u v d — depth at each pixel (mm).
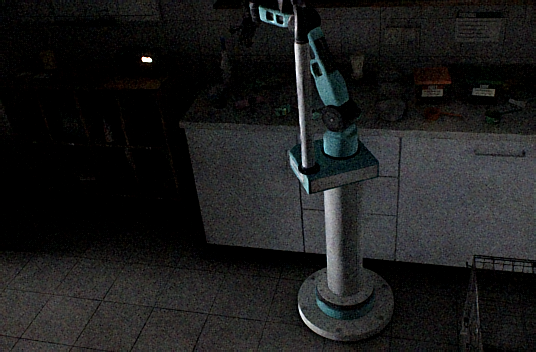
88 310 2963
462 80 2836
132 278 3140
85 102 3216
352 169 2249
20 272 3266
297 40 1958
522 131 2375
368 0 2574
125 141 3286
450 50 2833
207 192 2966
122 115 3136
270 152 2730
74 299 3041
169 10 3071
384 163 2614
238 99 2878
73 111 3442
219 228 3090
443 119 2520
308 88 2053
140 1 3068
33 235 3553
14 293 3122
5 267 3316
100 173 3416
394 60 2930
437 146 2501
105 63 3247
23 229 3616
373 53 2936
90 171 3469
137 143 3254
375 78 2946
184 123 2729
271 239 3045
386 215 2777
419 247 2838
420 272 2984
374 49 2923
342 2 2583
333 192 2382
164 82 3061
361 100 2748
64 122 3355
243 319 2817
